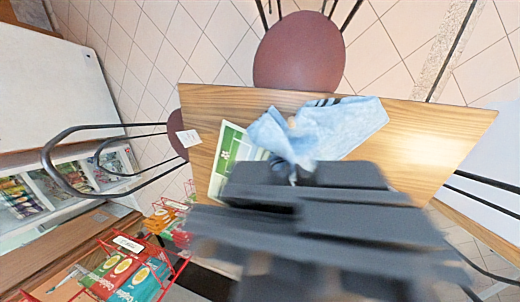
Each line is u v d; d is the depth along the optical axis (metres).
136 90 1.218
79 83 1.067
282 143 0.142
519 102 0.593
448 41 0.586
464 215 0.551
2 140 0.764
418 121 0.201
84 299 1.620
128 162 1.536
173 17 0.875
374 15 0.624
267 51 0.444
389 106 0.204
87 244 1.656
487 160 0.586
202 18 0.833
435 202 0.724
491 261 1.073
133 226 2.092
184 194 1.681
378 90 0.740
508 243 0.416
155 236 2.325
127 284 0.532
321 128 0.219
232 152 0.316
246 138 0.290
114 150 1.386
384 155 0.234
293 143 0.219
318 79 0.436
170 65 1.024
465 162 0.656
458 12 0.541
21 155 1.016
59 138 0.389
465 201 0.573
